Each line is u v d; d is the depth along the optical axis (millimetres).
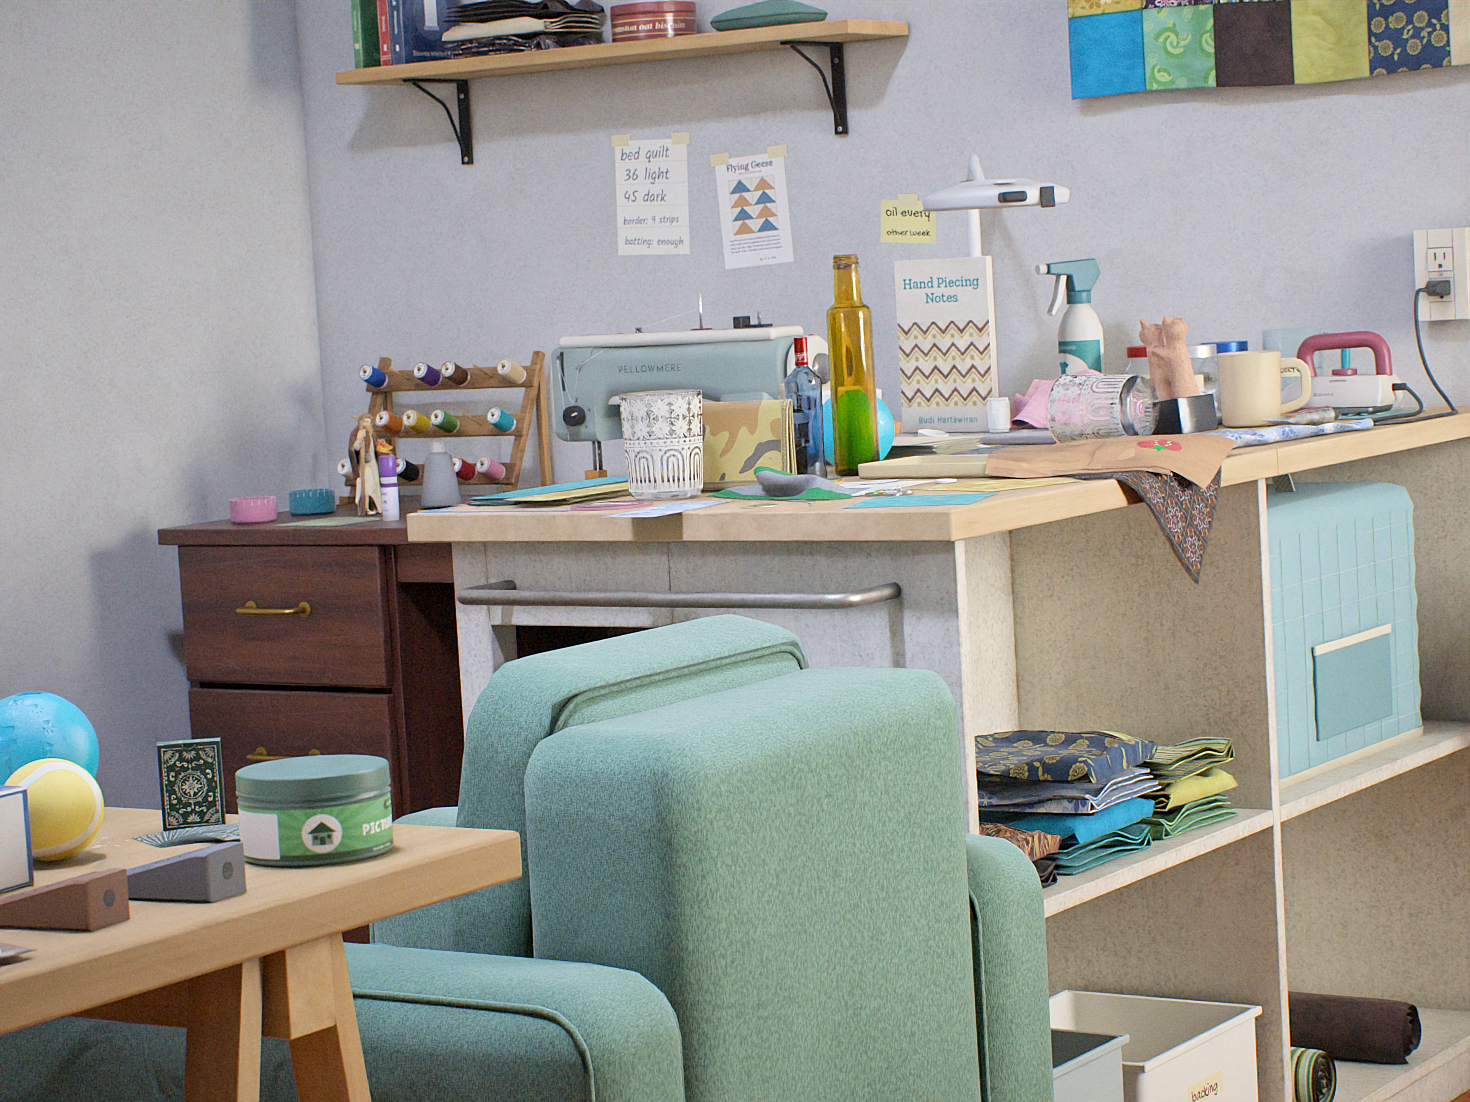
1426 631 4349
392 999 2449
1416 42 4304
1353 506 4069
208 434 5204
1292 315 4480
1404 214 4378
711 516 3271
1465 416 4174
